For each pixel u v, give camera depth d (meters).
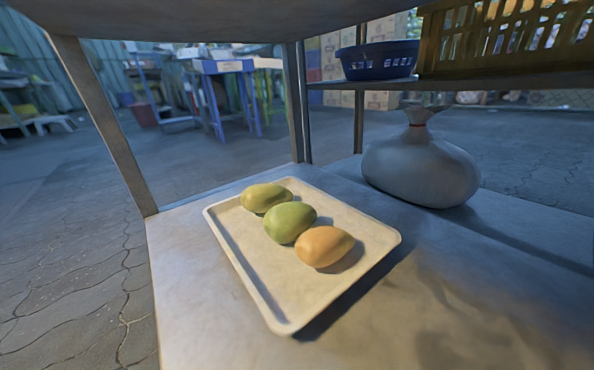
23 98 5.044
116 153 0.544
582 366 0.267
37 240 0.908
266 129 2.443
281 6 0.343
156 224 0.589
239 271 0.386
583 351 0.279
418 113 0.681
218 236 0.477
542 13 0.369
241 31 0.500
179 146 2.075
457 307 0.332
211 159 1.660
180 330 0.332
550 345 0.286
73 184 1.414
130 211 1.054
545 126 1.746
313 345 0.299
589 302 0.331
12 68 5.419
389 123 2.263
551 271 0.378
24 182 1.489
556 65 0.376
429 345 0.290
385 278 0.385
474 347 0.286
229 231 0.534
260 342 0.308
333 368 0.275
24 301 0.651
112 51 6.380
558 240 0.542
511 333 0.299
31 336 0.557
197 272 0.430
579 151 1.278
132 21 0.371
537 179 1.035
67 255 0.809
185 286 0.402
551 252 0.511
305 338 0.308
